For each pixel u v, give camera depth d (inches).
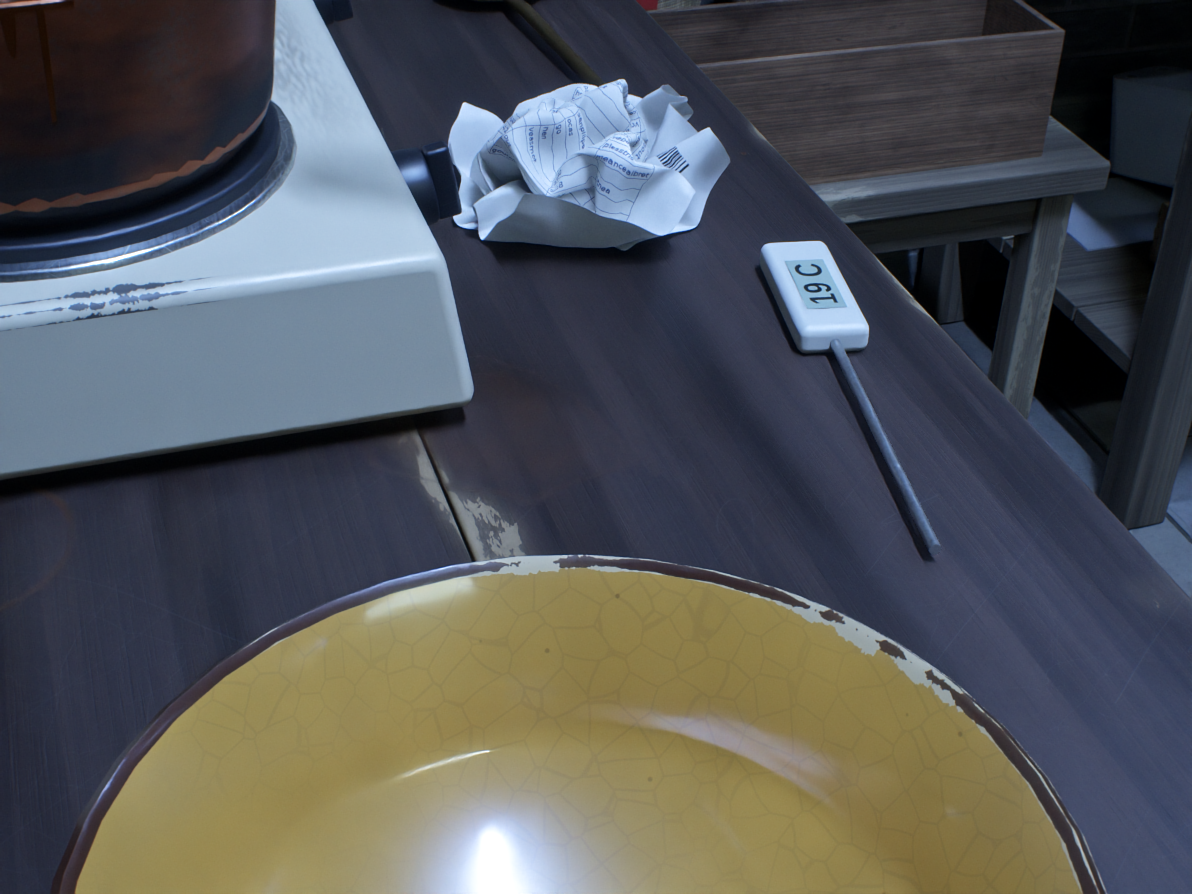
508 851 17.71
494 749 17.95
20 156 21.54
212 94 22.78
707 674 17.78
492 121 31.50
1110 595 22.31
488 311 27.78
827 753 17.25
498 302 28.02
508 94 34.93
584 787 17.96
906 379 26.48
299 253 23.12
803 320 26.87
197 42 22.08
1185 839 18.84
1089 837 18.83
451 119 33.84
